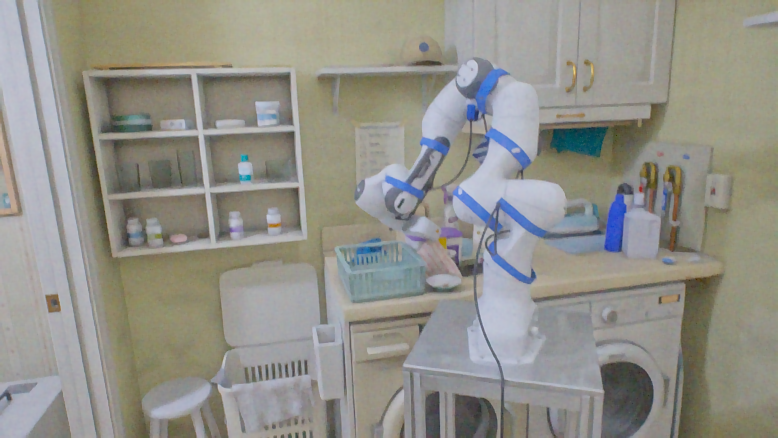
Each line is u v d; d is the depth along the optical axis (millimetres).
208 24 1830
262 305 2046
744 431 1752
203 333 2060
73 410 1672
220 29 1842
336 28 1932
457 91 1335
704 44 1779
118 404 1742
